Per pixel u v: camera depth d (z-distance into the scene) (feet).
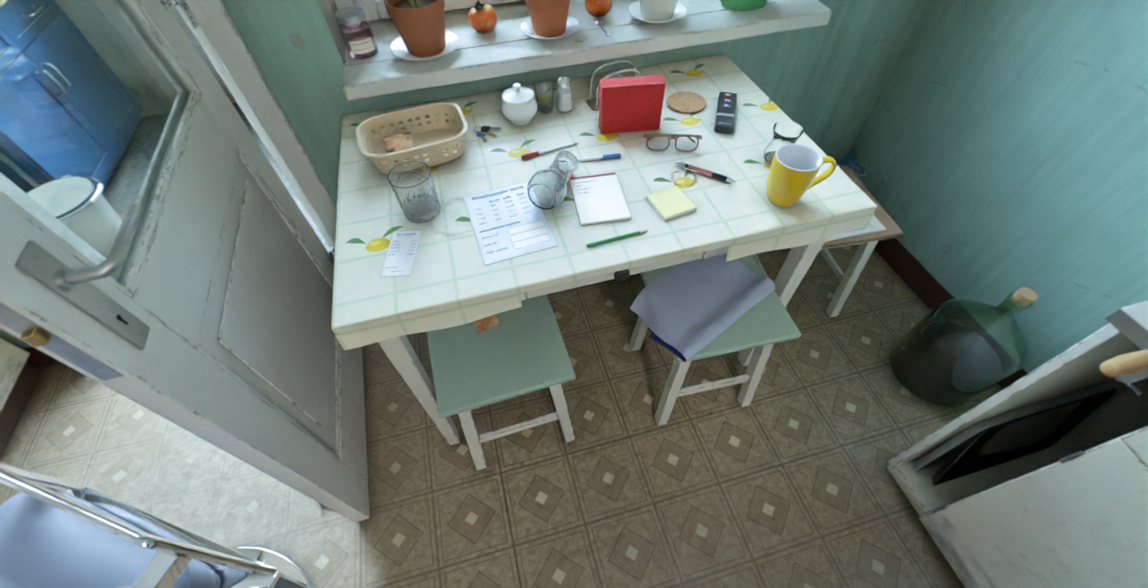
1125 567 2.601
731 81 4.286
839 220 3.252
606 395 5.053
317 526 4.325
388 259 3.039
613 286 5.962
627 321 5.632
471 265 2.995
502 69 3.868
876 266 6.062
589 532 4.241
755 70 4.912
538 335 3.850
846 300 5.744
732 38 4.202
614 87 3.520
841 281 5.226
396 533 4.274
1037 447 4.292
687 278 4.173
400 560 4.140
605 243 3.085
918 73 5.102
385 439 4.813
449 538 4.239
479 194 3.406
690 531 4.228
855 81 5.383
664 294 4.066
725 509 4.333
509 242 3.106
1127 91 3.548
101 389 5.239
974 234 4.909
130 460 4.741
